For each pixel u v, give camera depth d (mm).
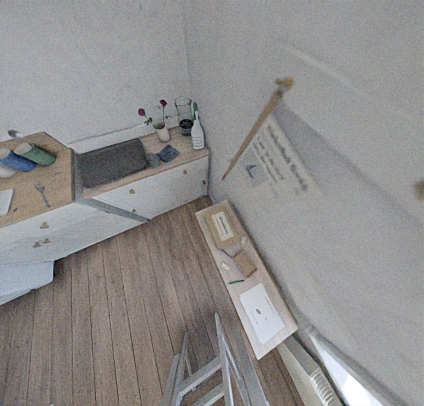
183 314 1120
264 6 233
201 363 998
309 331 508
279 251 538
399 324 235
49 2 381
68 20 417
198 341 1050
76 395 917
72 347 1022
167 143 830
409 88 138
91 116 667
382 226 203
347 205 236
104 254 1304
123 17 456
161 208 1323
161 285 1205
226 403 506
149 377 961
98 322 1084
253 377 636
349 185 221
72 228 844
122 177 714
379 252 220
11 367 966
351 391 441
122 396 920
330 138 208
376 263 230
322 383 514
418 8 119
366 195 206
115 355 1006
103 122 714
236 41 319
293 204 360
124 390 932
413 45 127
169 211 1512
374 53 149
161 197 1094
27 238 716
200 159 837
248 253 673
